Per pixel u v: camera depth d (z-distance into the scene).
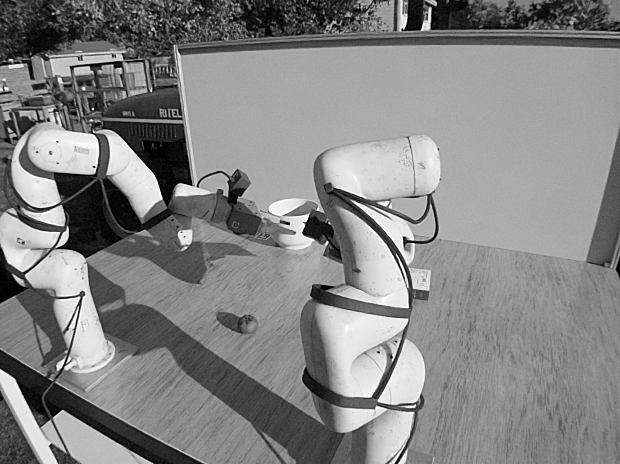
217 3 20.204
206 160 2.015
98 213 3.218
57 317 0.926
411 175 0.532
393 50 1.433
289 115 1.718
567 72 1.218
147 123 3.198
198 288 1.353
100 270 1.486
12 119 8.543
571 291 1.244
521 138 1.356
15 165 0.796
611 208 1.305
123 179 0.894
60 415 1.520
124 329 1.155
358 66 1.511
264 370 0.993
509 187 1.436
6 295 1.975
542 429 0.789
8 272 1.982
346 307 0.495
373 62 1.480
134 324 1.177
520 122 1.338
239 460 0.764
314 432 0.821
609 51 1.143
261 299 1.283
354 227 0.510
